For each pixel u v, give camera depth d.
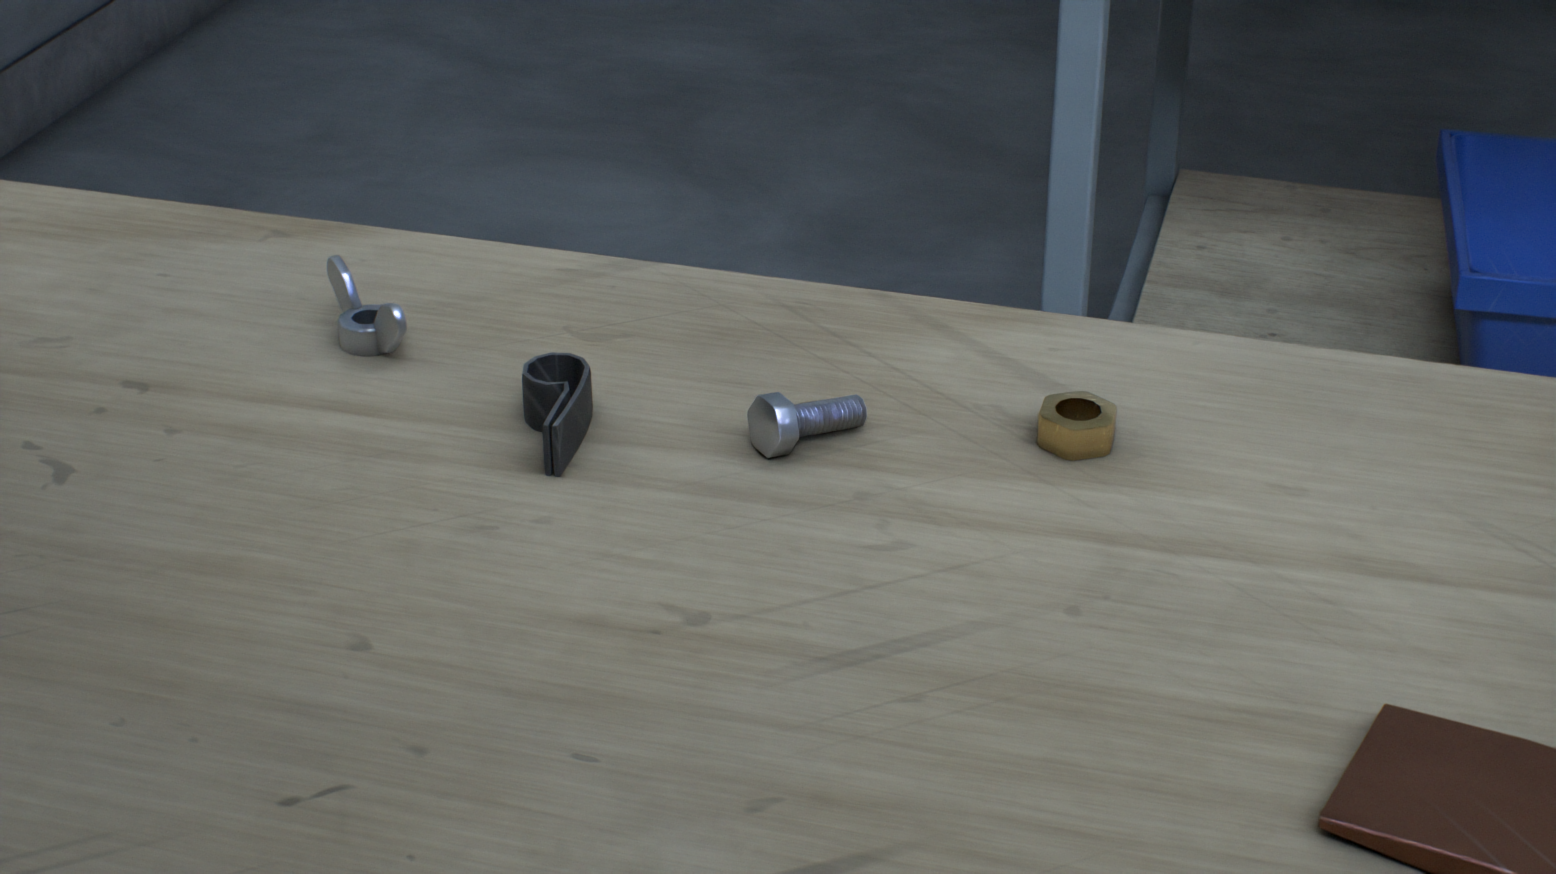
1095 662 0.339
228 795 0.311
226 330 0.431
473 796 0.311
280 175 2.710
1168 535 0.370
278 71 3.009
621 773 0.316
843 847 0.302
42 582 0.356
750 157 2.763
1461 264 1.739
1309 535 0.370
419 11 3.214
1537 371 1.771
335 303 0.441
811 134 2.827
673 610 0.350
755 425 0.391
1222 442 0.396
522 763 0.317
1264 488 0.383
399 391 0.410
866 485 0.383
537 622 0.347
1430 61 3.069
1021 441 0.396
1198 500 0.379
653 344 0.427
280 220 0.474
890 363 0.421
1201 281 2.025
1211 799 0.311
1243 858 0.301
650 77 2.994
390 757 0.318
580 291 0.446
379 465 0.388
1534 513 0.376
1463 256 1.752
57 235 0.467
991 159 2.762
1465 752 0.313
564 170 2.726
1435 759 0.312
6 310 0.438
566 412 0.384
